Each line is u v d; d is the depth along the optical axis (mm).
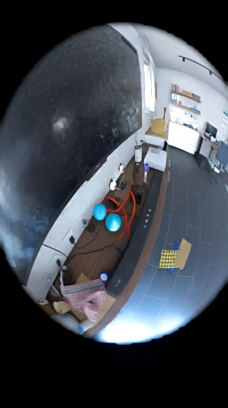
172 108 1622
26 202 90
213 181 1100
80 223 412
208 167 1442
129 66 245
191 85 715
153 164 718
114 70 195
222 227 440
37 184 125
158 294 351
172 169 1498
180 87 1020
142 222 393
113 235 419
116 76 227
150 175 689
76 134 208
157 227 415
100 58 104
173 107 1614
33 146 91
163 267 554
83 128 224
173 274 461
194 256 485
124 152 709
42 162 129
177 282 372
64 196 224
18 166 57
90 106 210
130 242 338
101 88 206
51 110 101
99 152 335
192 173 1363
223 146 493
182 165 1559
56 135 147
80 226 415
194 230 698
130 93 385
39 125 88
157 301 288
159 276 499
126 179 687
